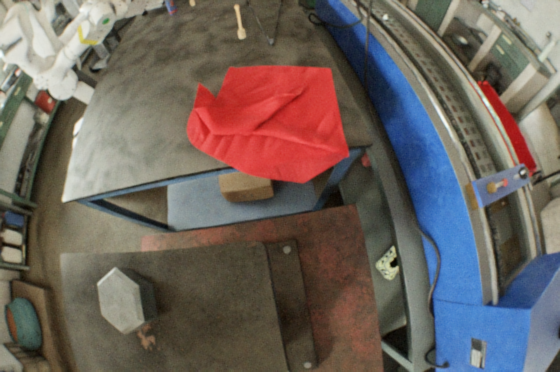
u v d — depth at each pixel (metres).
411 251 0.486
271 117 0.399
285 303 0.430
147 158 0.385
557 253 0.158
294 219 0.514
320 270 0.468
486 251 0.272
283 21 0.544
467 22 1.435
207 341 0.088
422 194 0.464
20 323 0.513
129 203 1.196
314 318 0.427
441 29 1.790
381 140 0.602
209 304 0.096
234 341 0.088
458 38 1.744
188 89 0.446
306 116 0.400
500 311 0.184
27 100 1.249
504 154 0.345
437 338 0.360
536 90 0.936
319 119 0.397
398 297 0.762
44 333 0.693
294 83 0.432
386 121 0.580
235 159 0.372
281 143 0.379
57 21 1.254
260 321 0.092
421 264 0.470
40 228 1.133
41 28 0.307
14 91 0.804
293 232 0.503
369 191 0.942
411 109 0.445
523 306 0.137
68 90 0.605
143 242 0.501
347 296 0.442
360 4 0.539
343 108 0.407
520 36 0.711
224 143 0.386
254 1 0.620
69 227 1.140
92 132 0.427
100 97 0.477
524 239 0.277
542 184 1.079
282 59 0.468
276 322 0.092
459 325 0.290
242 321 0.092
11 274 0.817
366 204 0.922
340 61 0.739
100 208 0.475
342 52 0.762
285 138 0.377
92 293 0.095
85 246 1.090
